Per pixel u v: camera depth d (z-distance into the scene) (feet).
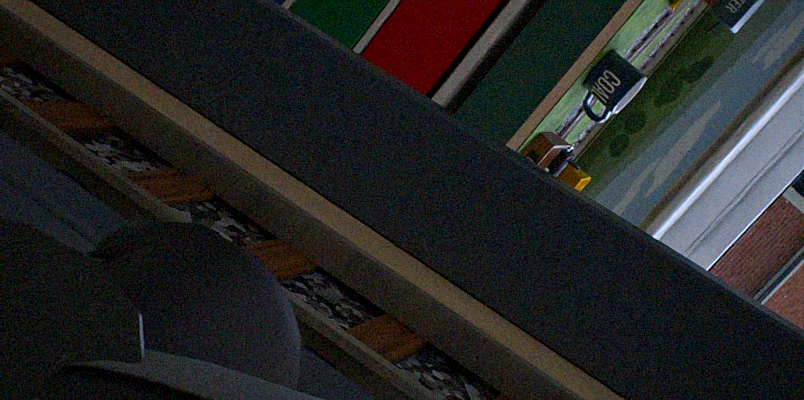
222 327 0.262
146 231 0.285
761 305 0.779
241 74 0.886
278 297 0.283
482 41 5.851
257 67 0.881
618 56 5.738
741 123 6.928
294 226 0.680
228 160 0.699
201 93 0.900
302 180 0.874
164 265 0.265
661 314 0.784
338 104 0.859
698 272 0.776
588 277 0.801
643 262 0.787
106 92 0.721
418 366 0.629
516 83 5.751
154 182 0.665
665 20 6.071
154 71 0.913
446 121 0.830
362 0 6.124
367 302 0.676
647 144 7.142
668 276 0.781
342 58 0.856
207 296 0.263
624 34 5.709
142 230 0.294
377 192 0.853
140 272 0.261
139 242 0.277
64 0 0.939
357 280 0.668
